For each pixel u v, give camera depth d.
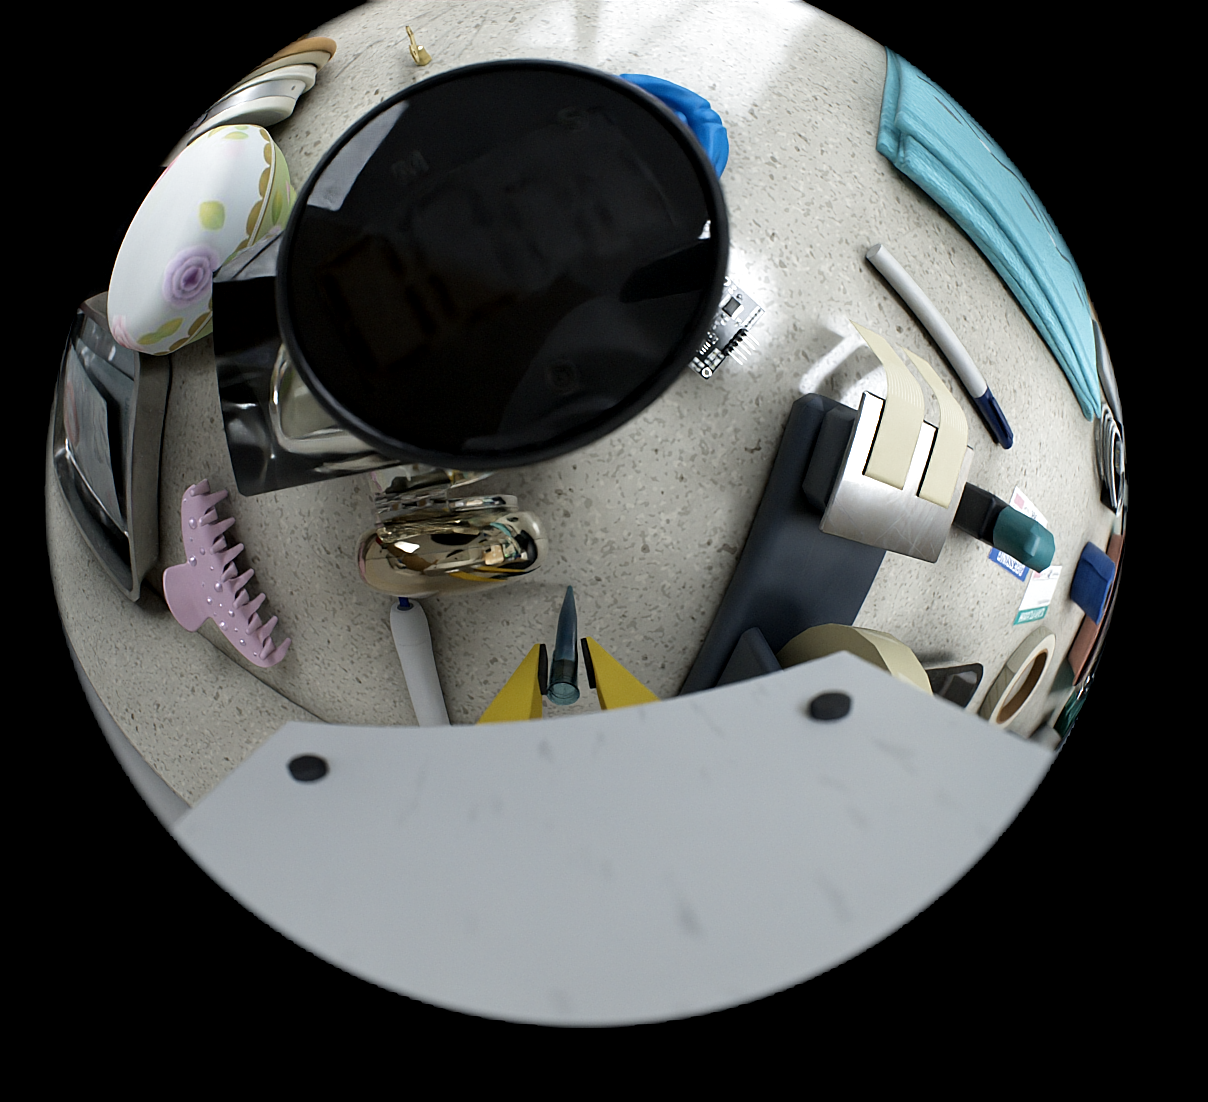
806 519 0.167
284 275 0.057
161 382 0.156
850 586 0.175
